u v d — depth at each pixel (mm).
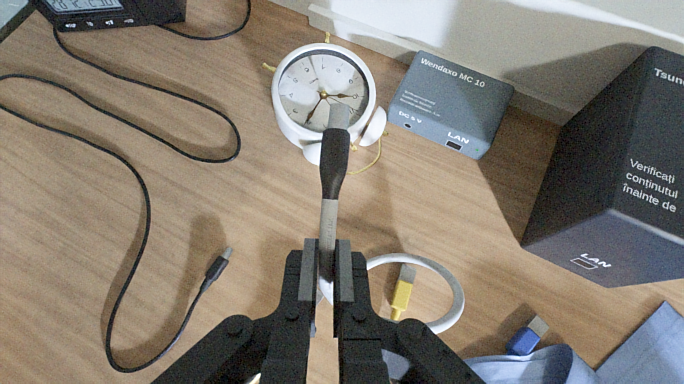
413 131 336
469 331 280
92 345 281
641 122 217
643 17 245
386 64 369
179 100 357
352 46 377
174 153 337
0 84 367
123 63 374
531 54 300
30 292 295
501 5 276
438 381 108
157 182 327
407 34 346
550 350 272
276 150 337
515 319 283
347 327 122
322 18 369
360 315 124
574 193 244
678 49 244
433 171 327
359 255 158
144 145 340
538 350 267
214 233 310
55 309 290
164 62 373
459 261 299
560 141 321
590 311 284
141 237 310
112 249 306
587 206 219
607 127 243
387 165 330
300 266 150
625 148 212
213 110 349
